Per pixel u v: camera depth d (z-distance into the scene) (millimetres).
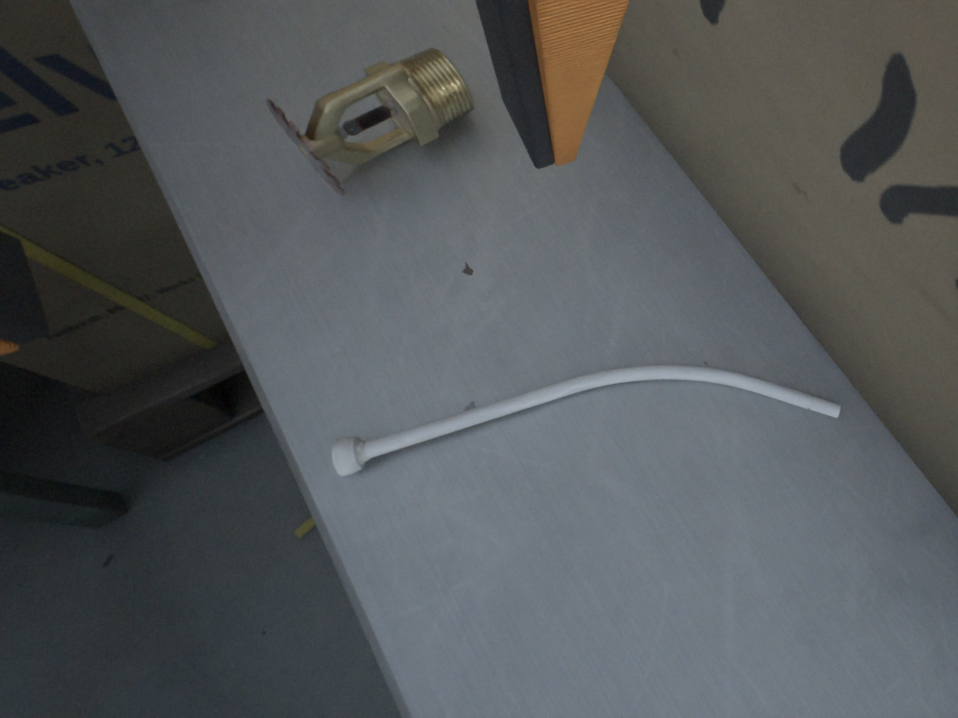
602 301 231
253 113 245
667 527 200
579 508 198
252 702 749
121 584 782
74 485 763
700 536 200
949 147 131
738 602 193
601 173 255
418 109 228
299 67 257
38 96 498
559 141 60
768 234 224
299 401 201
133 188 590
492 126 258
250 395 880
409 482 195
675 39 207
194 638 768
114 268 639
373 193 237
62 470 827
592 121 266
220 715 740
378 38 270
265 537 823
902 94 134
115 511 799
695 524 201
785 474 212
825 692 185
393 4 279
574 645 182
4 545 785
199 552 806
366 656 782
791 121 174
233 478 848
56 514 741
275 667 765
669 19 203
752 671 185
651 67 235
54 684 734
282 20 267
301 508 843
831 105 155
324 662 774
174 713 736
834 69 147
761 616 192
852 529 207
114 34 252
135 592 780
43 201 556
